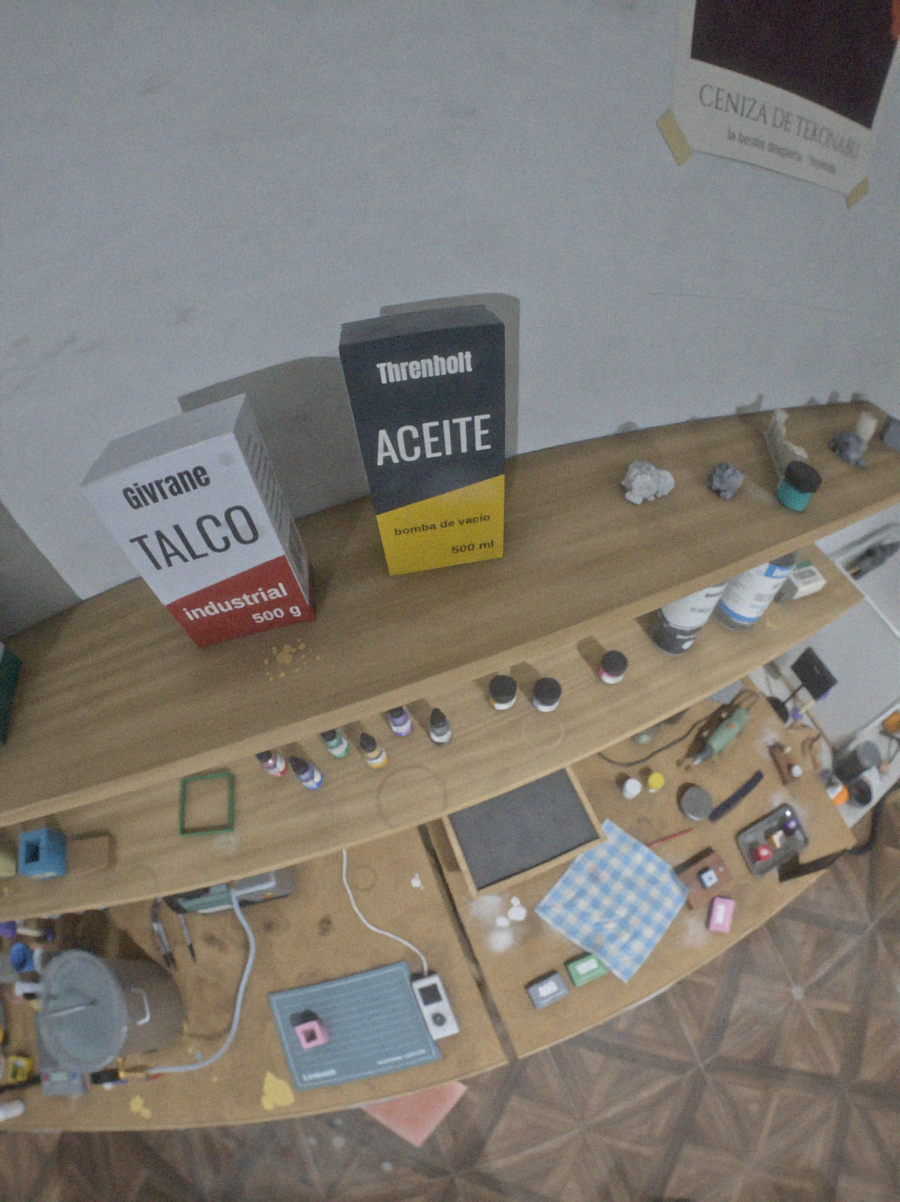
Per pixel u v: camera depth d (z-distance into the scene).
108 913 0.768
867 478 0.357
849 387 0.459
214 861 0.467
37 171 0.115
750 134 0.190
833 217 0.254
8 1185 0.644
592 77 0.158
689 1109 0.901
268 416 0.290
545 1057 1.113
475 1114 1.001
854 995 0.994
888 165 0.209
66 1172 0.726
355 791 0.517
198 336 0.229
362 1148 0.927
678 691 0.558
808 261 0.293
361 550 0.329
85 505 0.276
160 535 0.210
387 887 0.819
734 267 0.291
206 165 0.154
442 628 0.280
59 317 0.178
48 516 0.266
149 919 0.768
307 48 0.121
